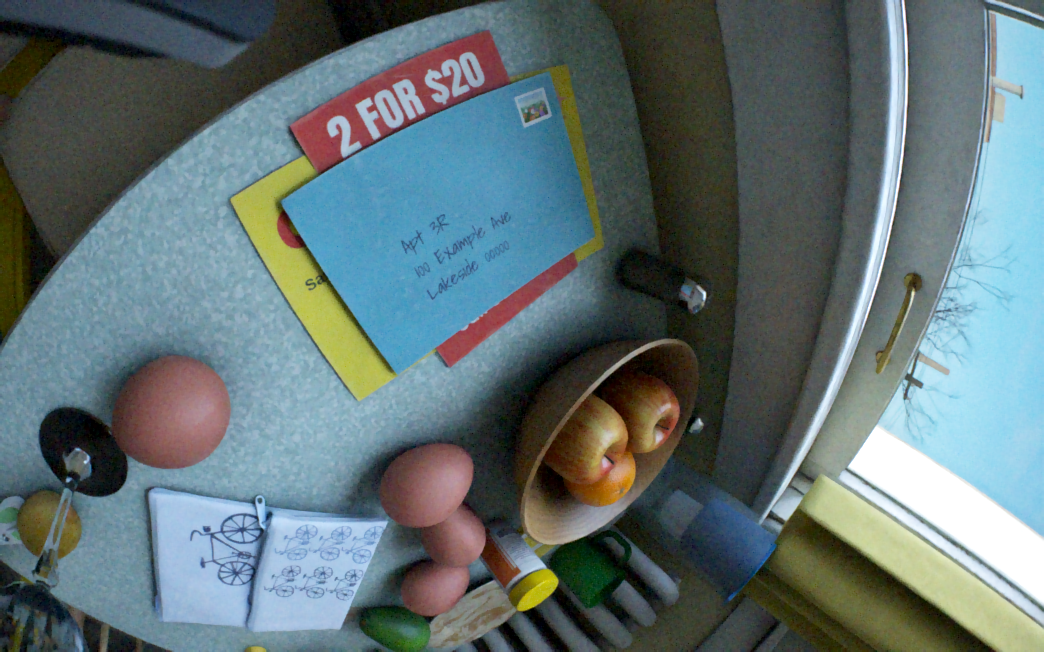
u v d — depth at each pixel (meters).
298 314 0.194
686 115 0.279
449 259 0.232
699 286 0.280
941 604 0.172
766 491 0.427
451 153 0.202
